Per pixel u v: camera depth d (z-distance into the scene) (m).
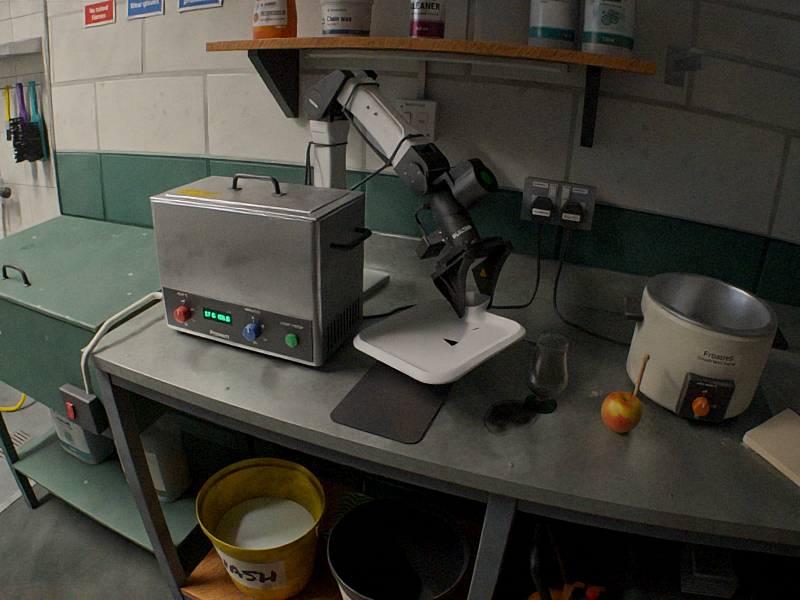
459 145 1.124
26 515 1.501
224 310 0.879
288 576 1.144
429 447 0.715
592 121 0.941
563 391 0.848
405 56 1.032
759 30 0.820
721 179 0.962
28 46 1.344
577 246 1.121
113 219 1.552
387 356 0.791
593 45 0.818
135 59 1.304
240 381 0.831
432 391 0.831
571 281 1.136
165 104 1.327
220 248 0.834
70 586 1.292
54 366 1.044
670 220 1.031
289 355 0.867
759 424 0.759
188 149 1.356
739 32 0.837
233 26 1.179
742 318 0.840
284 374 0.858
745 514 0.583
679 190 1.002
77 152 1.507
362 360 0.910
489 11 0.992
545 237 1.138
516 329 0.845
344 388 0.833
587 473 0.672
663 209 1.028
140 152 1.417
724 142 0.932
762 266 0.993
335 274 0.851
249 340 0.863
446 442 0.726
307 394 0.812
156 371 0.837
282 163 1.281
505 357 0.940
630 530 0.660
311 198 0.850
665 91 0.939
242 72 1.221
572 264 1.124
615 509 0.624
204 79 1.261
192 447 1.651
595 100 0.885
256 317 0.860
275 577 1.123
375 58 1.106
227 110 1.272
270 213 0.780
